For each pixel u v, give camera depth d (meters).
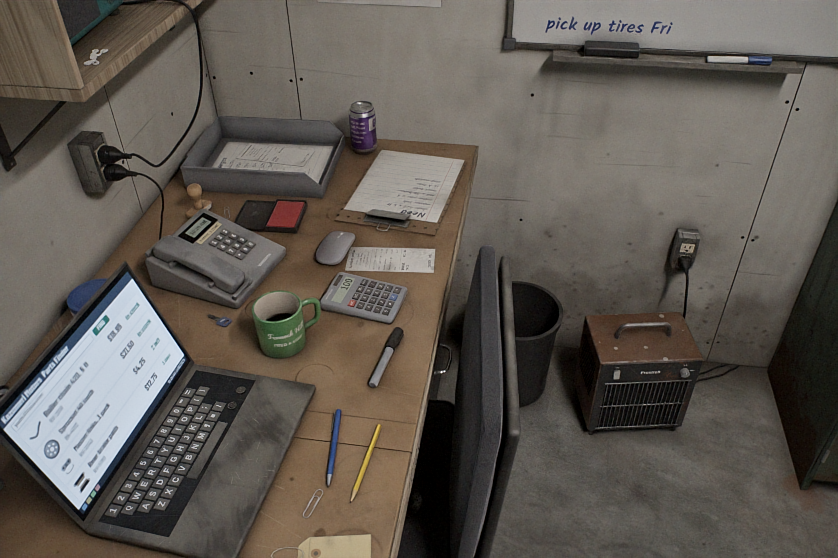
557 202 1.997
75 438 1.011
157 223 1.616
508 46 1.727
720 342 2.211
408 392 1.219
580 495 1.914
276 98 1.938
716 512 1.869
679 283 2.099
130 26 1.169
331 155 1.832
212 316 1.371
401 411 1.188
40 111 1.283
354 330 1.339
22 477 1.099
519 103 1.834
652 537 1.817
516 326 2.221
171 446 1.119
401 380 1.241
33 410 0.955
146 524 1.015
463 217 1.619
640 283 2.122
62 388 1.000
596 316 2.009
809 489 1.918
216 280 1.371
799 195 1.865
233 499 1.045
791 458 1.995
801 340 2.000
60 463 0.984
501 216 2.056
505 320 1.155
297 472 1.098
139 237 1.576
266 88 1.924
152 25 1.171
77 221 1.419
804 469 1.900
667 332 1.937
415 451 1.128
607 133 1.845
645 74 1.735
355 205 1.653
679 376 1.912
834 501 1.889
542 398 2.176
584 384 2.049
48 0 0.911
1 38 0.956
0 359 1.241
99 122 1.461
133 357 1.126
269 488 1.067
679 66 1.630
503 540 1.817
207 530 1.007
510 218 2.055
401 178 1.741
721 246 1.999
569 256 2.104
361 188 1.709
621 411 1.990
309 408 1.195
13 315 1.263
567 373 2.253
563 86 1.787
